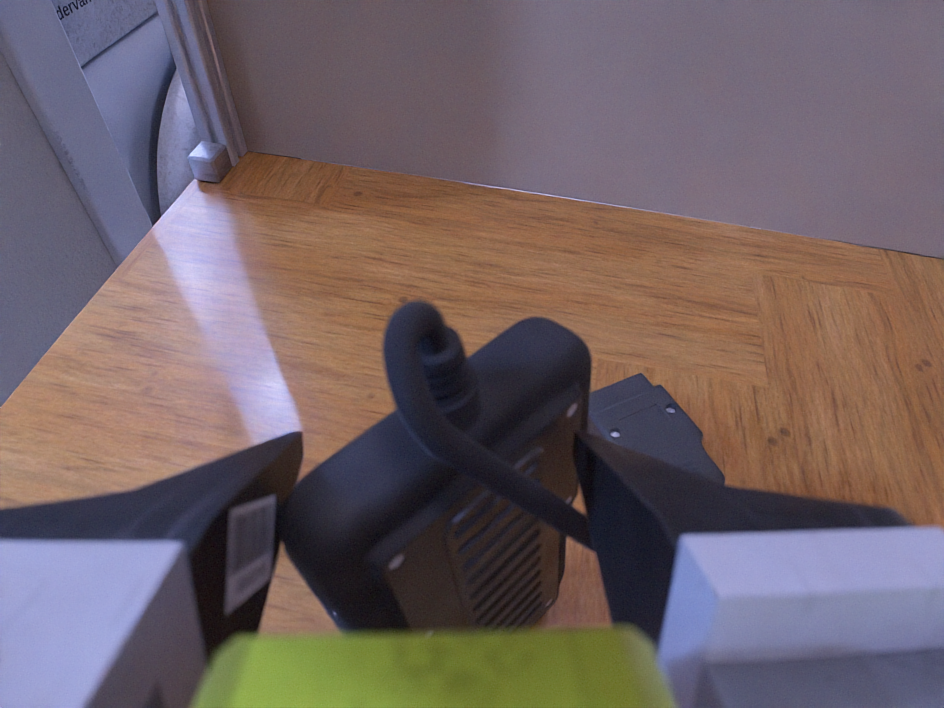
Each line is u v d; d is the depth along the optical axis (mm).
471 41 323
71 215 553
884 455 273
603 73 323
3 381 510
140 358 287
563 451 146
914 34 280
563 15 304
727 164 350
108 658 55
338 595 114
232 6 330
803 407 289
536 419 132
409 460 115
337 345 298
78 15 613
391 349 94
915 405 293
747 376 300
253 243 344
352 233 354
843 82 303
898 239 365
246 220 357
